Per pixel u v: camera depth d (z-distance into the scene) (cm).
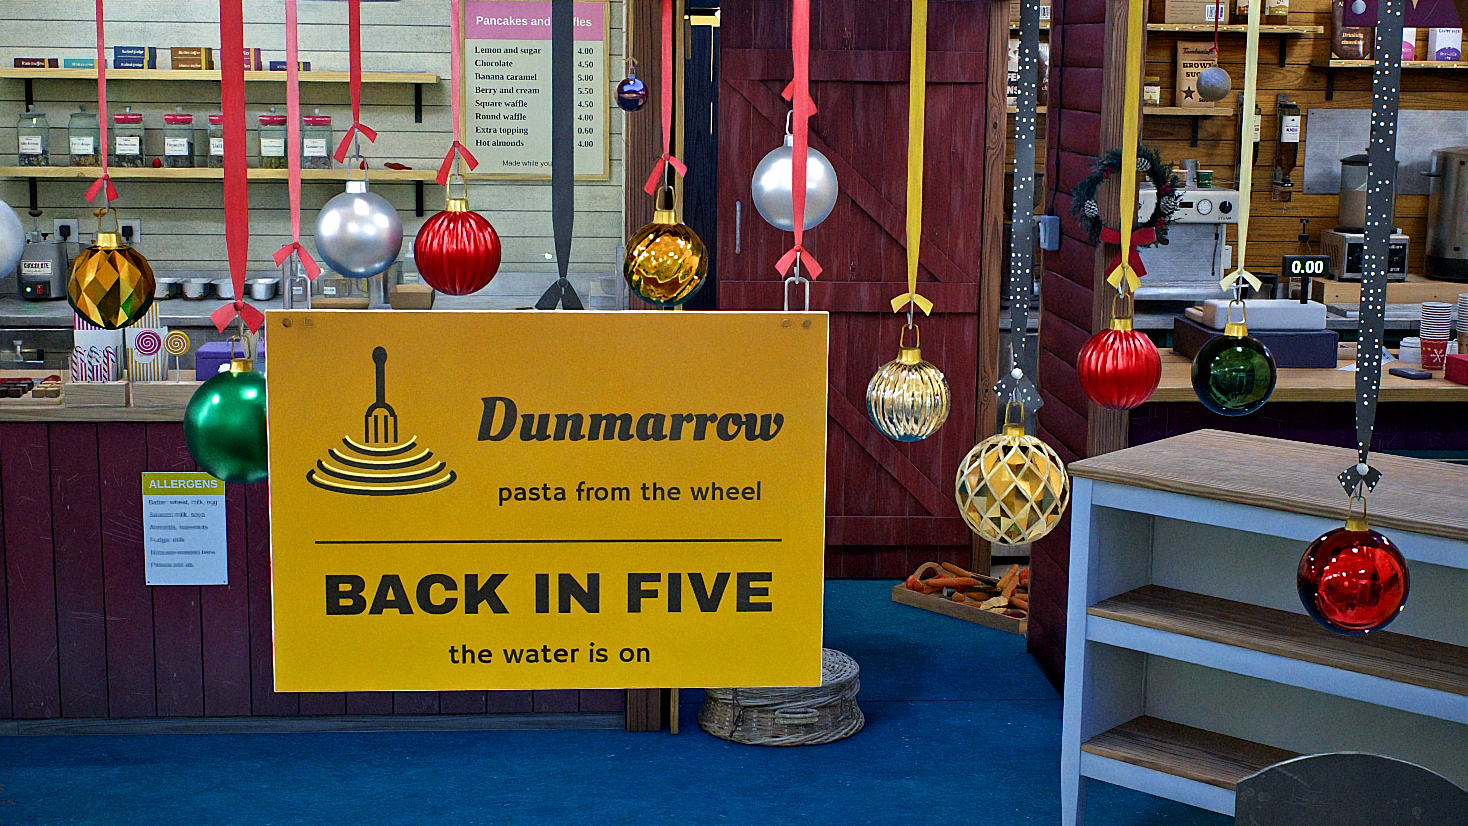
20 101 745.4
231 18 138.9
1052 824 494.8
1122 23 535.2
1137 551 484.8
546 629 142.4
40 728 548.2
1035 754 544.3
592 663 143.0
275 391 138.2
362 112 755.3
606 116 760.5
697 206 786.7
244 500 541.2
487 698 555.4
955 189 699.8
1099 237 537.2
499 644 142.3
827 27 688.7
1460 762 445.6
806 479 142.0
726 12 686.4
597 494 141.0
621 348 139.5
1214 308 581.2
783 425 141.2
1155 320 728.0
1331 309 751.5
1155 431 558.8
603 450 140.6
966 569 722.7
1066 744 477.0
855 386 709.9
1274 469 462.5
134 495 538.7
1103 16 546.7
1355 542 149.5
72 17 741.7
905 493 717.1
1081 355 147.4
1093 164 536.1
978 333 713.2
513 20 752.5
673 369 140.0
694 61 777.2
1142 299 735.6
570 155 142.0
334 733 553.3
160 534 540.6
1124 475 457.0
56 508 537.7
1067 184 586.0
